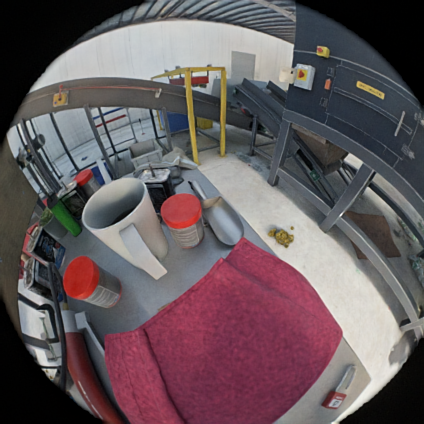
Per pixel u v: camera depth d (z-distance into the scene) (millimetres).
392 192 1930
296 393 141
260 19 6630
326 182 1383
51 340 133
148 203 212
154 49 2448
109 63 2110
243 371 177
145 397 129
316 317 227
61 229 317
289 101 1028
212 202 391
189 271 295
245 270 291
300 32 500
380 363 489
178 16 6181
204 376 172
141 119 3918
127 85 1064
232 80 2152
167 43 2455
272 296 238
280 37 10916
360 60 350
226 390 156
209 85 4148
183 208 269
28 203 235
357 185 880
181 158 518
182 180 472
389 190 1958
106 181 278
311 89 806
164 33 2134
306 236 1335
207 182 468
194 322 229
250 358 191
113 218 256
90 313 221
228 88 2250
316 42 488
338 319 855
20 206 196
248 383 163
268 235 1335
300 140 1555
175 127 2606
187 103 1407
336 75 575
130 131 3293
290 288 267
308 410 112
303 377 159
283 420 108
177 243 317
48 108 626
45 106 583
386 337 633
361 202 1670
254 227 1399
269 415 119
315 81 737
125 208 270
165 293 265
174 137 2754
